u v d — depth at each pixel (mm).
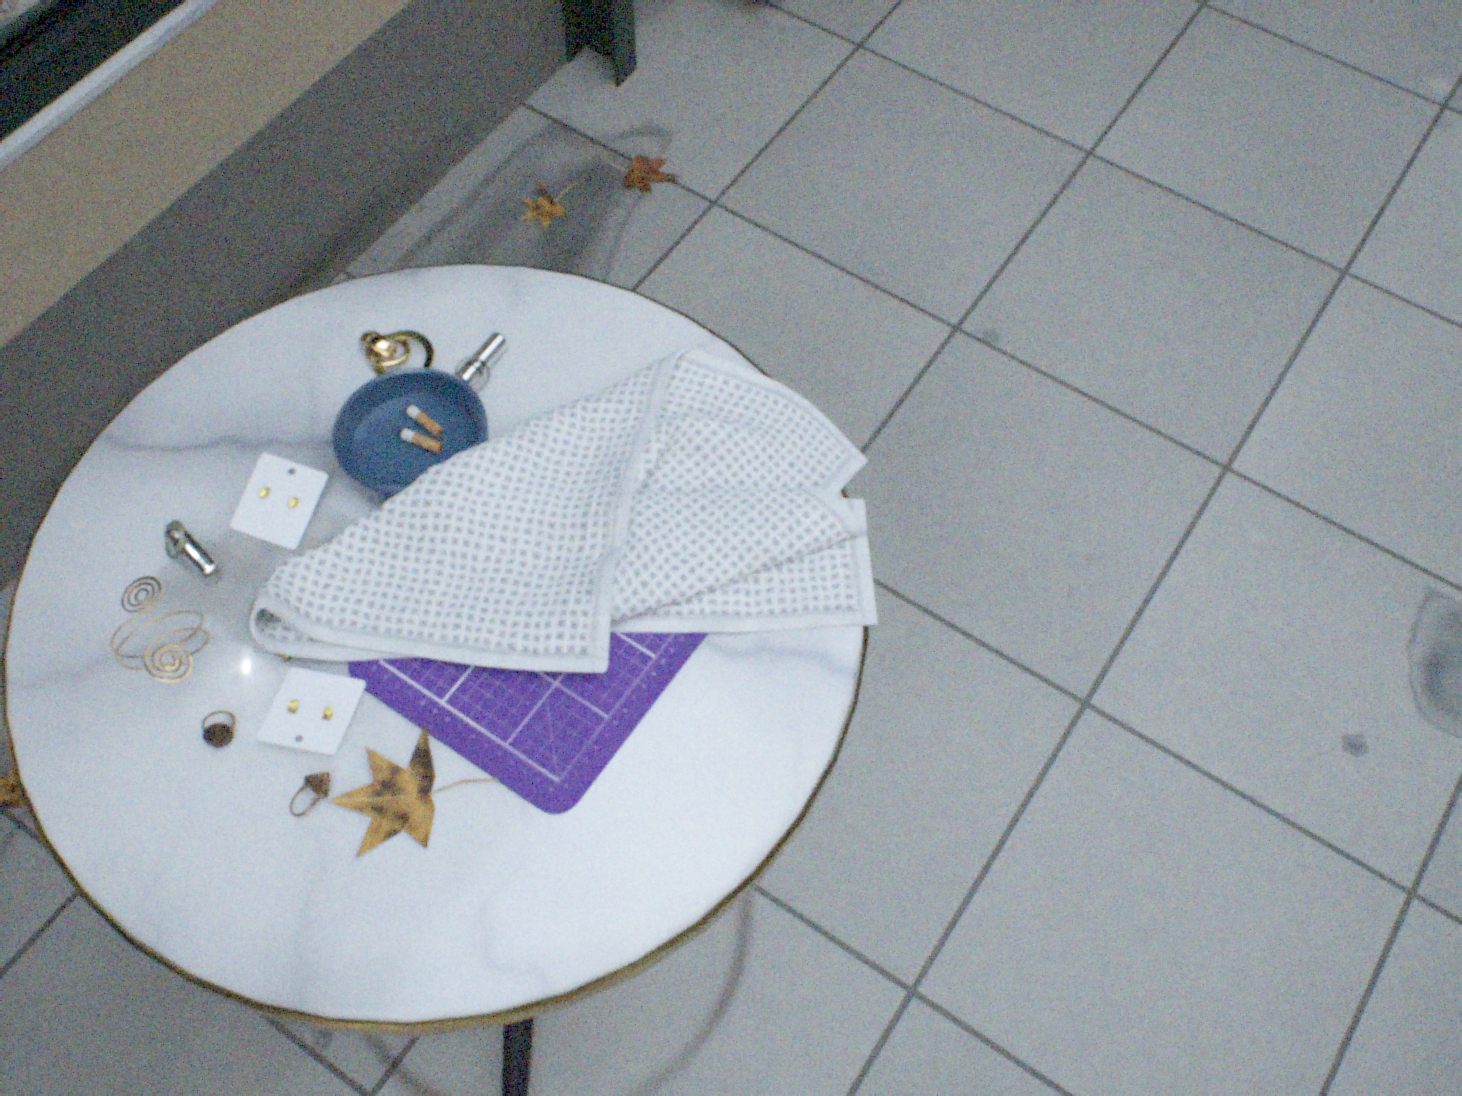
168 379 1021
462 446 987
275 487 964
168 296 1737
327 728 878
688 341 1046
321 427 1002
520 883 843
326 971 816
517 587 921
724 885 845
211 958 818
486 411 1012
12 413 1618
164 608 929
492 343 1024
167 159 1627
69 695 898
